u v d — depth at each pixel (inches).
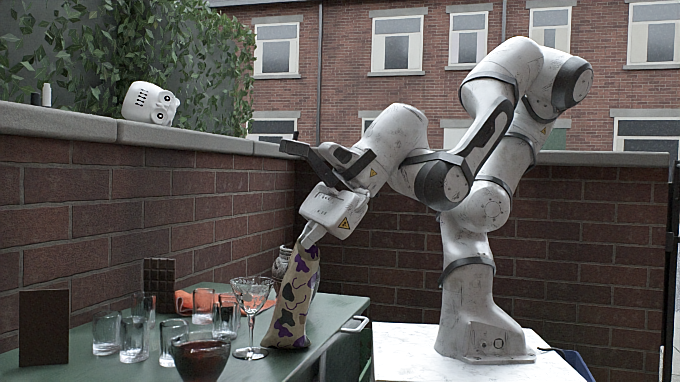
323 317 44.71
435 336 50.61
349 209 32.81
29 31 52.62
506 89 38.67
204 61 85.31
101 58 63.39
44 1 57.25
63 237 40.36
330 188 35.89
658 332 72.07
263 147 72.41
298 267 33.37
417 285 81.36
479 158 36.25
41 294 32.06
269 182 77.16
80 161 41.74
